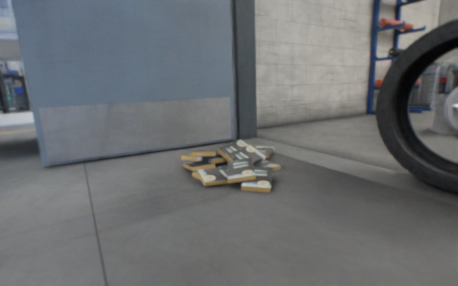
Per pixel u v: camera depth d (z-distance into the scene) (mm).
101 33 1418
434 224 718
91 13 1380
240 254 626
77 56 1384
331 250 626
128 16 1466
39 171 1353
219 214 831
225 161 1289
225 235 710
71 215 852
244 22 1839
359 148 1601
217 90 1802
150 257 625
